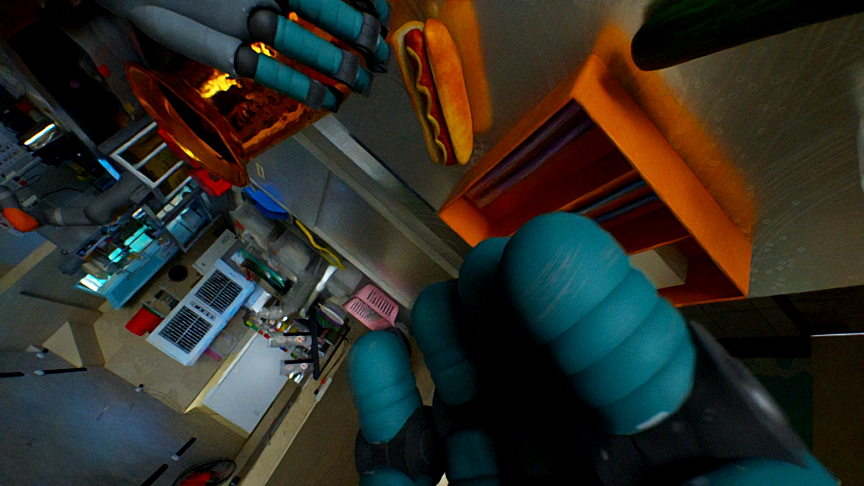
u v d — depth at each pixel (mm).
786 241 317
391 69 410
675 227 320
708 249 297
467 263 50
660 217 346
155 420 4933
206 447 5238
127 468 3433
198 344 4989
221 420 6918
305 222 1131
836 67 218
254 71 179
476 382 59
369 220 903
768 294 369
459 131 378
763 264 346
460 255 795
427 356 63
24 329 4283
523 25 297
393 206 782
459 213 497
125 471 3367
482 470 54
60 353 4857
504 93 357
